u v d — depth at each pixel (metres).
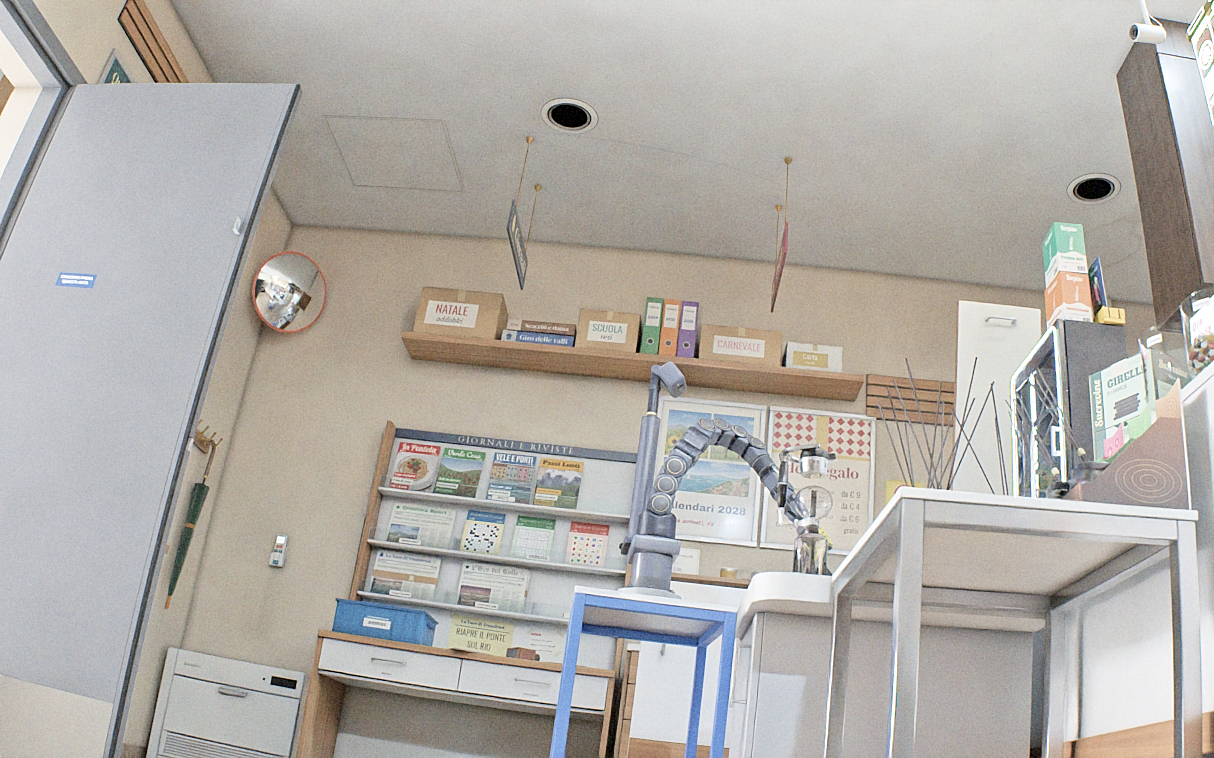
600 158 4.765
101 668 2.495
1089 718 1.863
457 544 4.861
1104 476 1.519
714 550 4.815
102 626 2.543
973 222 4.810
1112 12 3.389
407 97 4.492
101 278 2.998
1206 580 1.481
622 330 5.028
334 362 5.316
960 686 2.126
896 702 1.392
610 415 5.122
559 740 2.149
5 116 3.374
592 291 5.416
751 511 4.877
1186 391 1.635
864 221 4.950
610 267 5.471
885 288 5.347
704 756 2.913
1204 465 1.539
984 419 3.253
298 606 4.785
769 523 4.848
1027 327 3.318
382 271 5.530
